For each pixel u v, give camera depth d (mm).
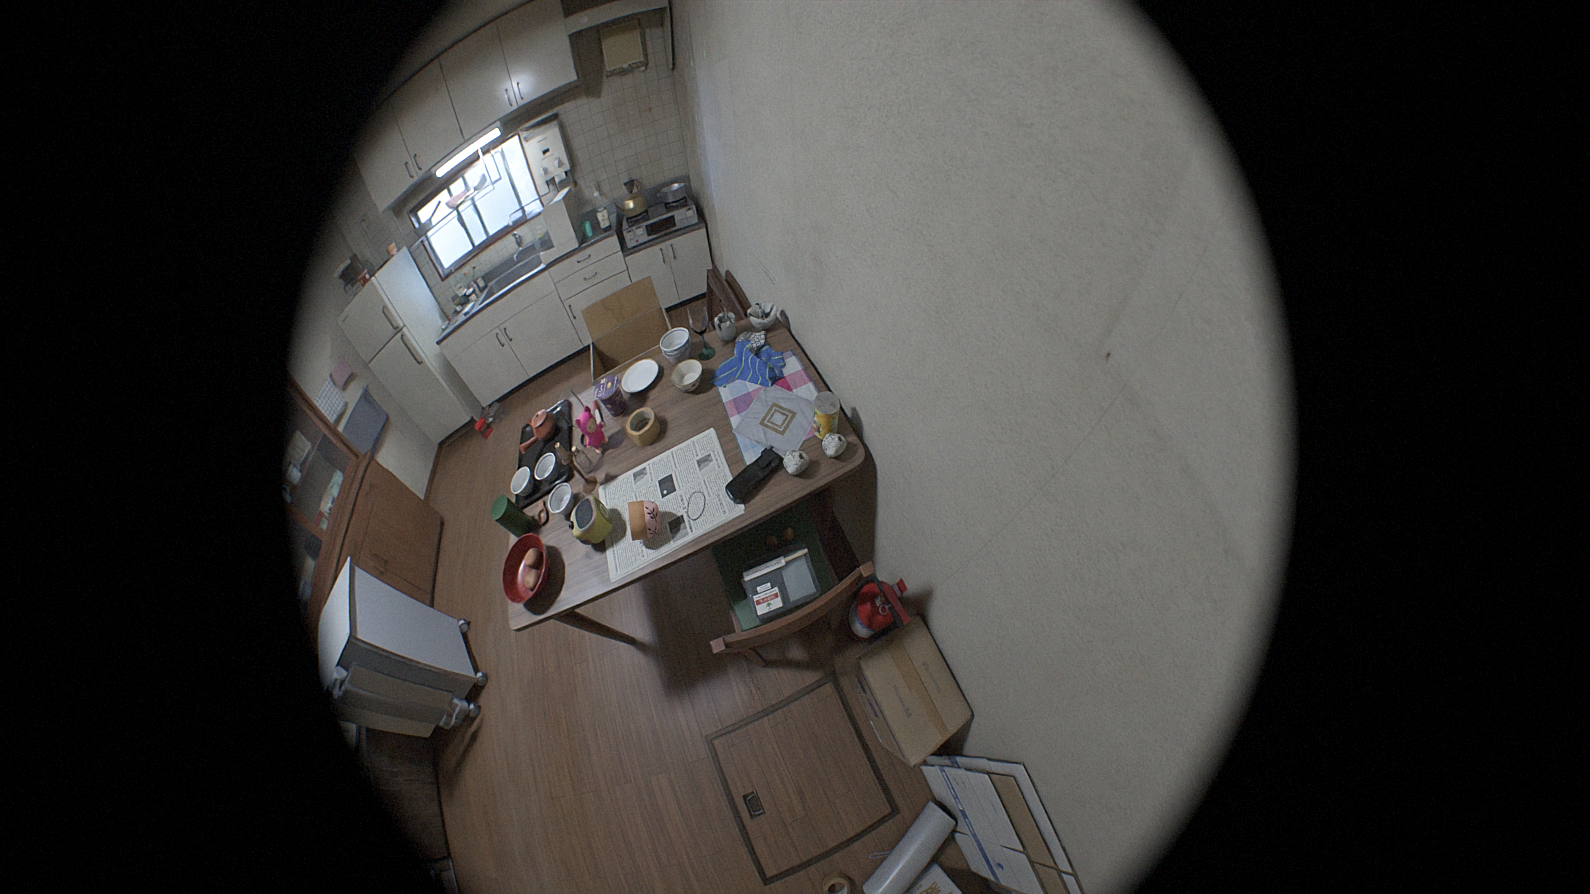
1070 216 230
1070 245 245
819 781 957
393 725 455
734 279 1909
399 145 649
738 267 1752
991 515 523
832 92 490
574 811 806
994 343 411
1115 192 169
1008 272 343
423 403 1587
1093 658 323
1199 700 131
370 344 1024
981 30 198
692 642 1277
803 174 735
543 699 1070
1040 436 376
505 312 1788
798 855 789
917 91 332
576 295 2066
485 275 1836
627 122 1771
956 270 430
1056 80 163
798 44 492
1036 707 466
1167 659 191
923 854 665
